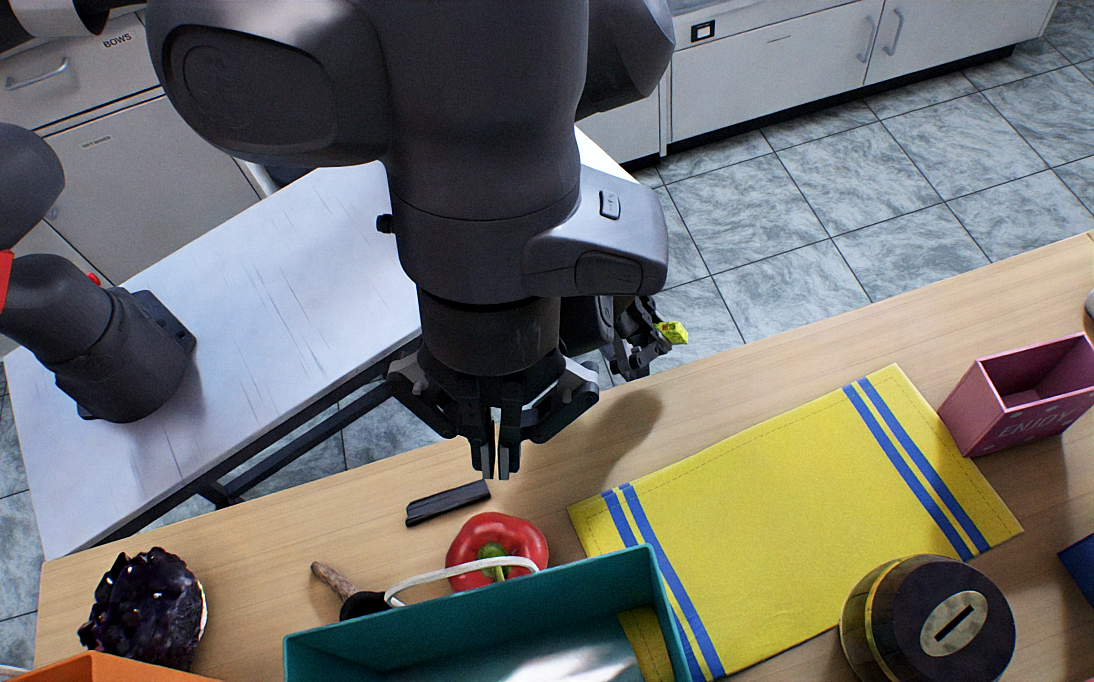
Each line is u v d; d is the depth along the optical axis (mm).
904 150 1954
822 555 581
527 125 268
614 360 575
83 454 918
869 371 664
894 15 1784
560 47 256
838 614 556
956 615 440
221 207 1687
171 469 887
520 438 443
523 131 270
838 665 538
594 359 1745
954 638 434
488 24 238
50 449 930
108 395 893
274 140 272
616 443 664
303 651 451
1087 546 513
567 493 645
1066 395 524
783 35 1747
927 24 1838
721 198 1954
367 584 626
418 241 309
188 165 1565
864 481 608
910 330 680
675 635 402
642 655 556
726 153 2040
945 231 1794
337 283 1009
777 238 1857
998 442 585
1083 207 1771
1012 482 590
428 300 344
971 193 1845
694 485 628
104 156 1484
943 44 1913
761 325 1728
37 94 1329
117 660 400
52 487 898
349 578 631
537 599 482
